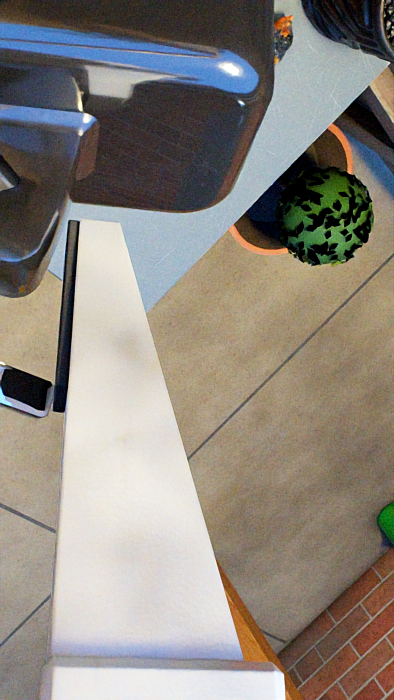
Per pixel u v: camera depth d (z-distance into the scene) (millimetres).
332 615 3142
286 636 3154
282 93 716
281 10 675
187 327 2155
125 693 110
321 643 3117
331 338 2405
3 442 2097
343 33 661
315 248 1530
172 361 2194
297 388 2455
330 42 710
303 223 1520
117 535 123
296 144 750
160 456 131
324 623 3146
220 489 2546
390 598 3048
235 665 115
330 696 3008
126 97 143
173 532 125
